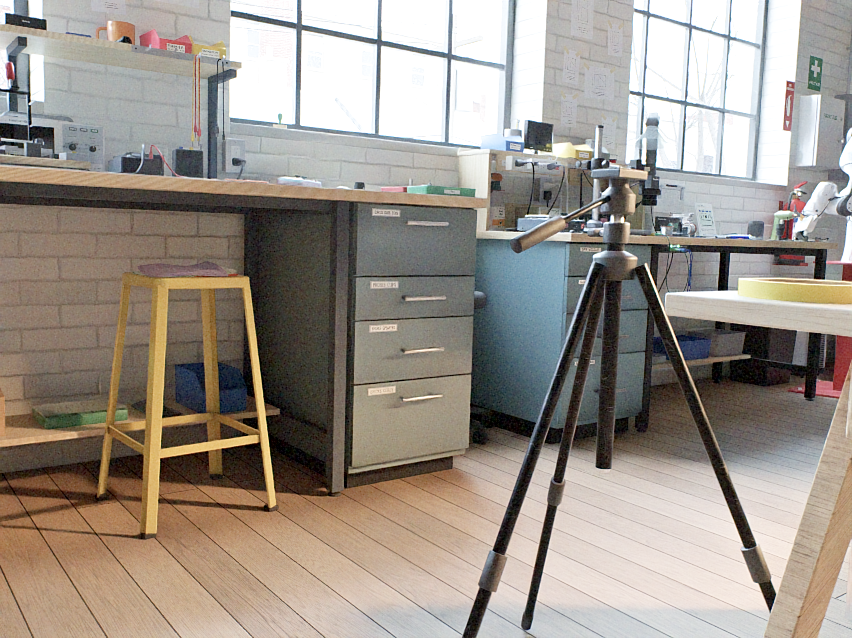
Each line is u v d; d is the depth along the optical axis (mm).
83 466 2587
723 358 4171
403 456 2487
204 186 1996
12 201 2331
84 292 2583
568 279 2930
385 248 2369
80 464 2608
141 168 1981
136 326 2691
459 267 2541
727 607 1725
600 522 2221
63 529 2049
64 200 2414
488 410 3252
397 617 1635
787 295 592
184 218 2750
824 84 5070
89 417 2331
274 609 1653
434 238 2471
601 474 2676
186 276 2070
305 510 2244
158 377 2016
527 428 3143
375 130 3415
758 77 5008
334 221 2285
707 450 1124
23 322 2486
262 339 2849
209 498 2319
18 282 2466
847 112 5090
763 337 4410
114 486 2399
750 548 1112
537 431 1087
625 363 3168
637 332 3192
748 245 3538
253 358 2184
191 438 2845
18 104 2415
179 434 2818
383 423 2429
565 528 2166
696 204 4414
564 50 3718
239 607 1657
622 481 2605
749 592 1803
